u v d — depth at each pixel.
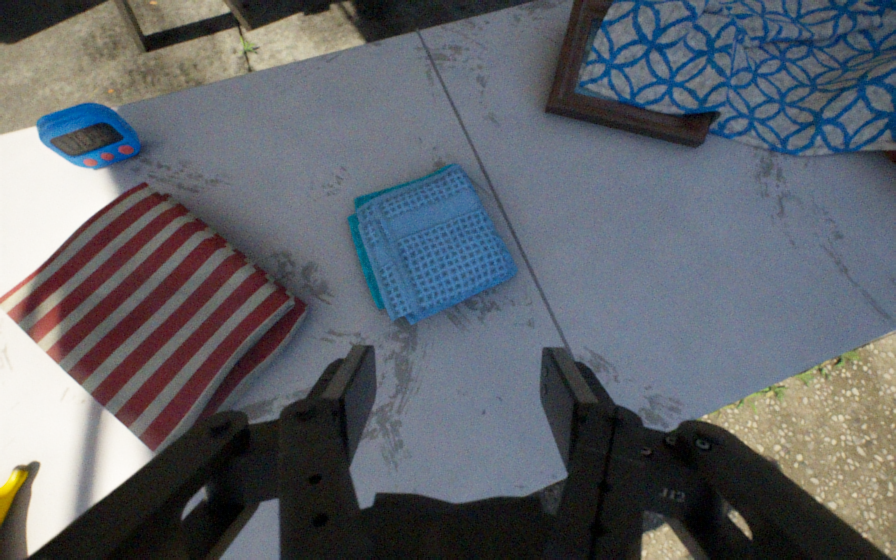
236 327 0.356
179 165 0.462
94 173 0.455
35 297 0.357
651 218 0.460
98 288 0.361
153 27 1.491
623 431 0.087
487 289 0.425
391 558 0.059
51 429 0.367
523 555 0.060
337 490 0.065
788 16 0.556
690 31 0.483
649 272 0.438
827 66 0.538
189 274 0.367
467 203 0.410
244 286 0.367
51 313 0.352
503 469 0.369
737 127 0.502
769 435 1.093
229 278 0.368
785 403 1.122
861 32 0.542
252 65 1.448
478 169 0.473
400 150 0.479
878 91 0.471
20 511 0.345
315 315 0.410
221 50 1.466
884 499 1.050
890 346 1.186
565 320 0.417
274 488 0.092
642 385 0.398
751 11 0.549
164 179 0.455
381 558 0.059
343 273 0.426
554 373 0.119
